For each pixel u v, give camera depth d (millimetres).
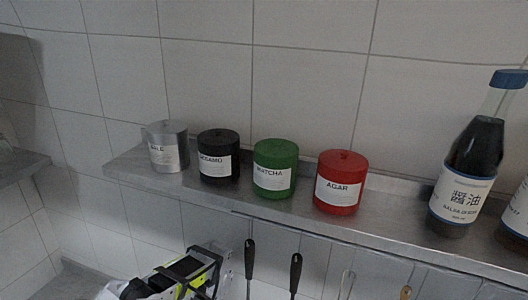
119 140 795
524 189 422
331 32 498
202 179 596
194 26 580
